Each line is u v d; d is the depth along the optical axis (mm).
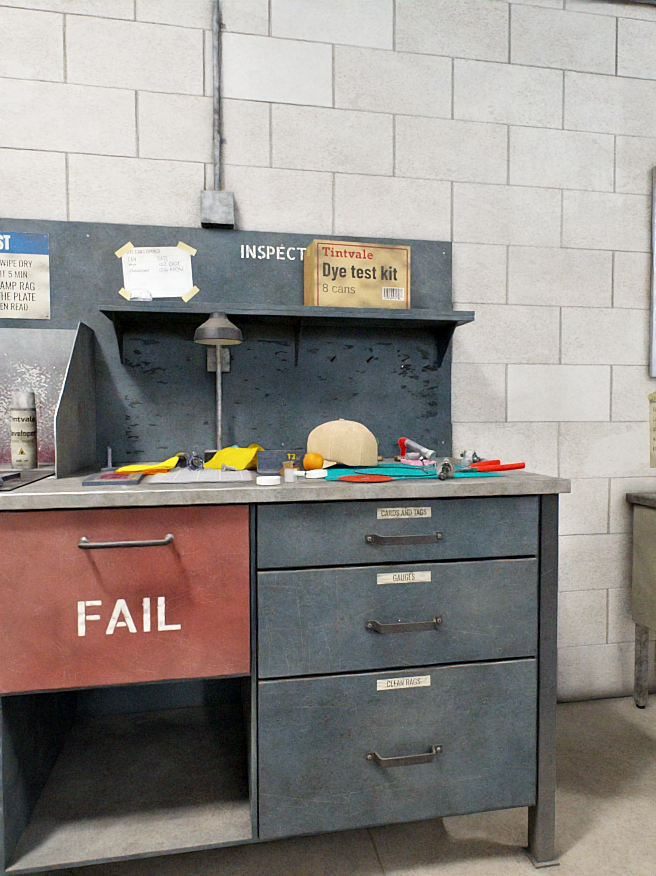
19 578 1103
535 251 2003
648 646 2035
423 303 1911
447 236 1943
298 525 1195
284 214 1845
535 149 1989
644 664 2034
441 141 1928
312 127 1851
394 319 1730
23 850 1186
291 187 1845
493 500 1271
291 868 1330
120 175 1752
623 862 1346
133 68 1749
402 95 1899
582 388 2054
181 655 1162
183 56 1773
